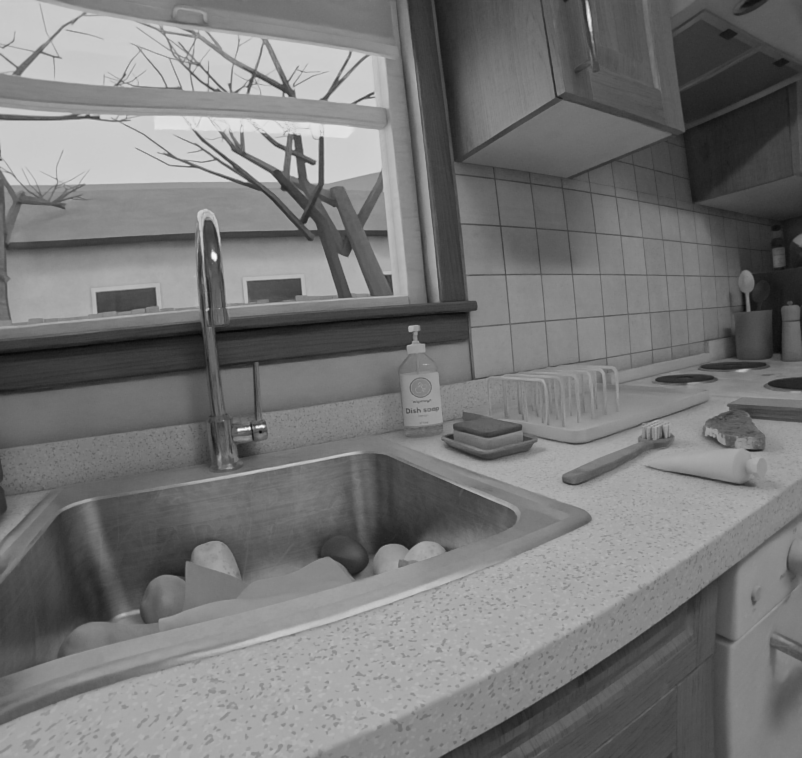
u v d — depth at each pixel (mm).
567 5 646
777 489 367
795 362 1108
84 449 622
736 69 959
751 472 380
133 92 703
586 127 773
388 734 183
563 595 270
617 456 511
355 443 774
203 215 509
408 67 904
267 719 187
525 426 712
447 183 903
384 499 699
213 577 536
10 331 621
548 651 226
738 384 894
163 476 642
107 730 182
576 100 670
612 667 324
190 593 488
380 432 842
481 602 276
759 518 340
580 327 1093
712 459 411
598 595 263
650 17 750
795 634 467
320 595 299
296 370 791
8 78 621
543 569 307
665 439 549
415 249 941
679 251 1302
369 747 179
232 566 568
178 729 182
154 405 687
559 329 1060
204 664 228
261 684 212
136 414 674
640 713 349
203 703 198
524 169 999
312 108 851
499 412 911
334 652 238
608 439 629
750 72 975
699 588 298
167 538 585
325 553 642
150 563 571
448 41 877
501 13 726
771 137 1108
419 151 912
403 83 921
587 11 607
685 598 289
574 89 650
